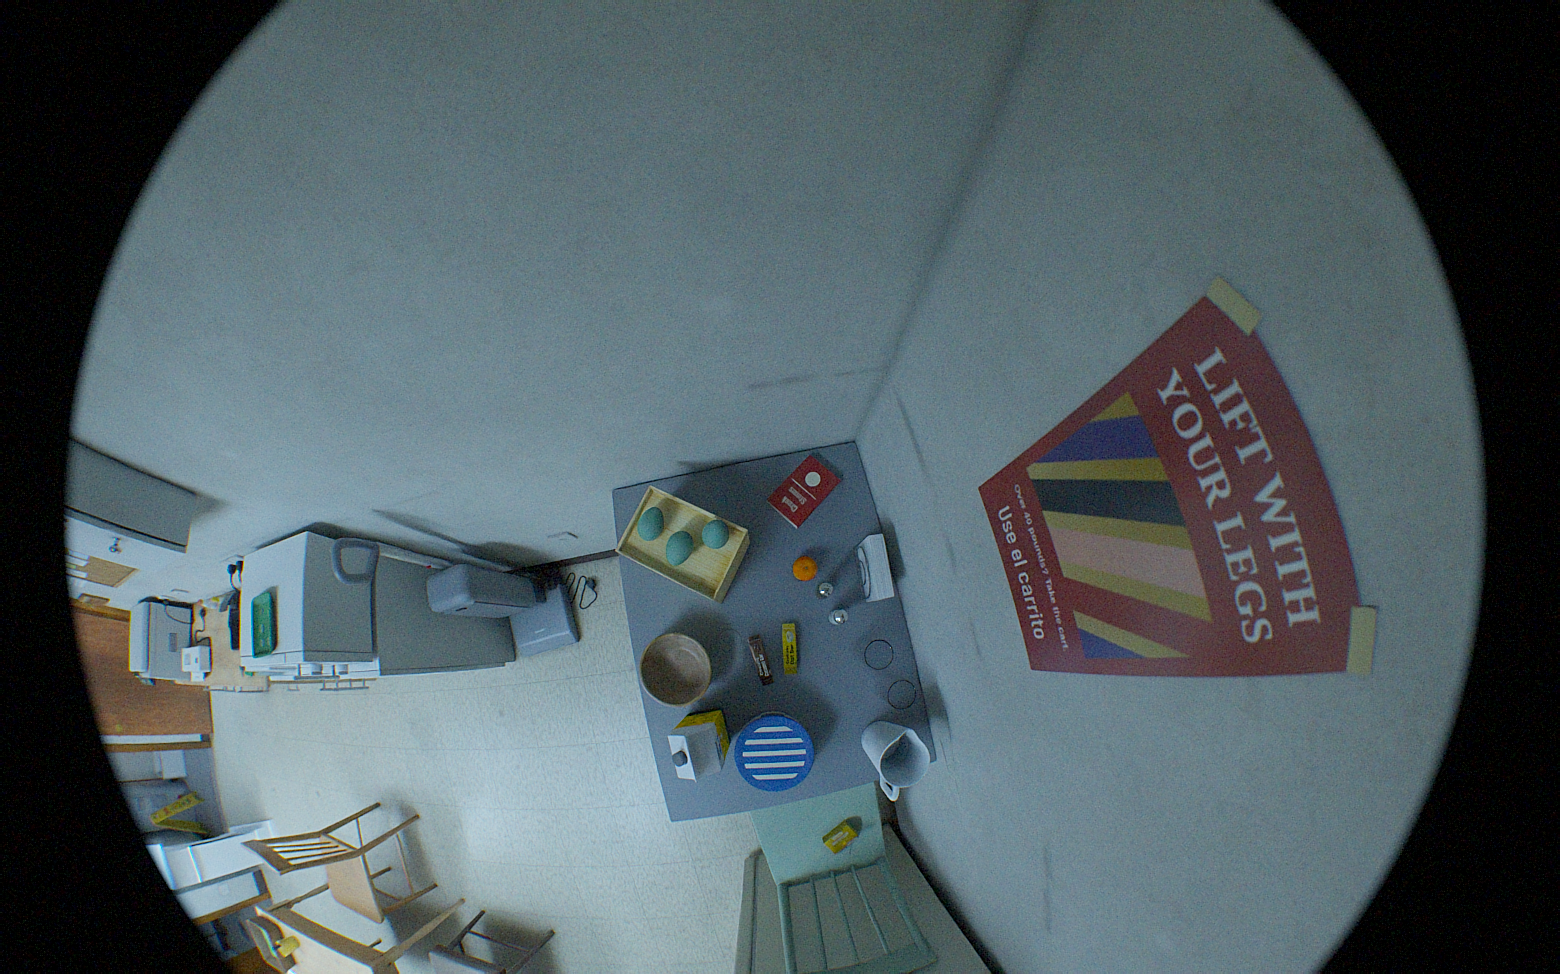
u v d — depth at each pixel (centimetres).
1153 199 18.1
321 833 87.0
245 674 79.4
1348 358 8.4
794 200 39.6
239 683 77.6
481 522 105.4
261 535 65.0
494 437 69.0
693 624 97.7
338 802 125.9
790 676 94.7
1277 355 13.3
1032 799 48.5
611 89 22.9
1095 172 21.9
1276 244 10.6
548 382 59.7
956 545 67.0
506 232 33.2
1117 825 30.3
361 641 80.3
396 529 92.3
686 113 27.1
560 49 17.9
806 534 104.8
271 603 60.0
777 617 98.7
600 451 86.3
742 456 107.2
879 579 89.0
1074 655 39.6
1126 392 27.5
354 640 77.7
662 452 94.4
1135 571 29.8
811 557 103.1
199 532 48.0
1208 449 20.5
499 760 146.4
